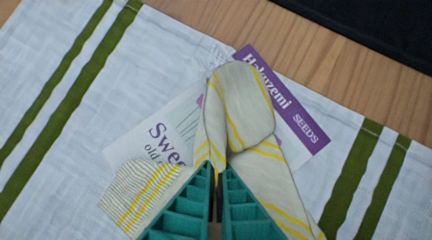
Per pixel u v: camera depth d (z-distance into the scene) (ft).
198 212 0.279
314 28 0.574
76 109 0.552
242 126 0.460
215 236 0.416
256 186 0.457
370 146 0.511
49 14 0.607
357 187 0.496
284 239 0.226
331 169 0.505
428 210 0.482
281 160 0.487
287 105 0.524
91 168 0.524
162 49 0.574
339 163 0.506
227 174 0.371
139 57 0.572
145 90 0.555
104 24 0.593
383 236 0.476
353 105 0.533
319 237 0.474
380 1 0.576
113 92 0.557
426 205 0.484
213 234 0.414
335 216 0.486
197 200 0.312
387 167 0.501
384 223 0.480
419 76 0.540
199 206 0.278
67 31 0.595
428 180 0.493
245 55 0.552
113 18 0.596
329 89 0.542
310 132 0.511
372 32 0.561
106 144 0.533
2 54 0.590
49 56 0.583
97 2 0.607
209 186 0.318
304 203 0.493
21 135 0.545
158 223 0.244
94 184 0.516
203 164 0.390
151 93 0.553
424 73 0.538
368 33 0.561
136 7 0.599
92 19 0.597
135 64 0.569
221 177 0.355
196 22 0.589
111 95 0.556
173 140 0.519
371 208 0.487
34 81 0.571
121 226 0.488
